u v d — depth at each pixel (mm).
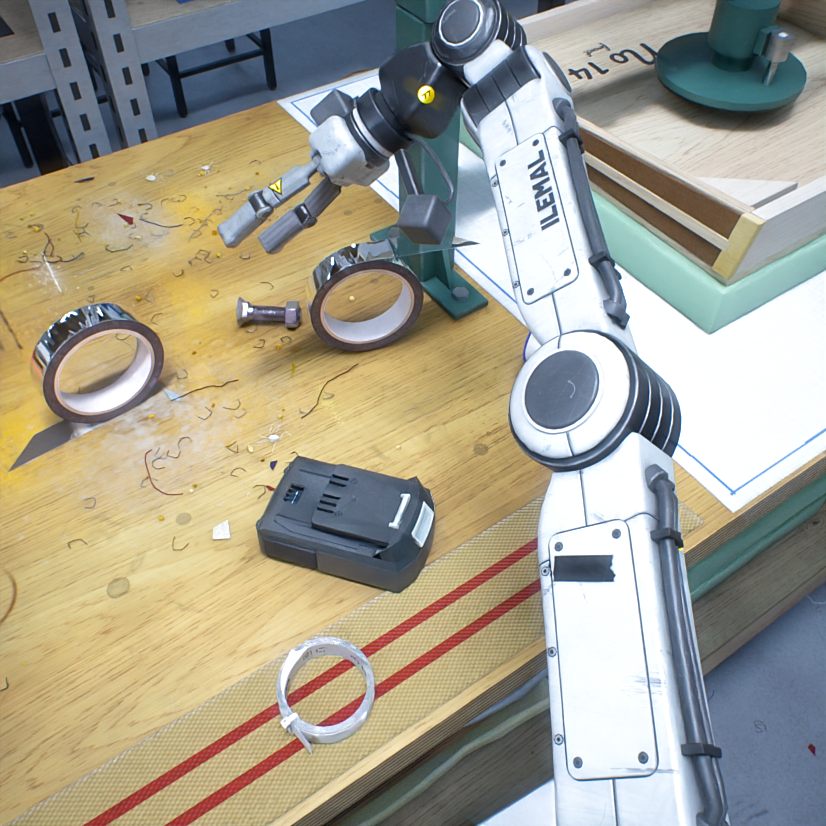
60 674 583
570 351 398
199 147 1008
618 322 427
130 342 793
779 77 924
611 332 413
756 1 878
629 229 833
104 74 988
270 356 783
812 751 1409
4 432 720
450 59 534
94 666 587
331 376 768
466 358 784
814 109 961
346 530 604
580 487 385
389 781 1083
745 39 891
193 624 608
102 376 765
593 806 333
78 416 705
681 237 792
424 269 828
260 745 551
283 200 588
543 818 652
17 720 562
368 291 843
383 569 605
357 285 849
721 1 886
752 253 755
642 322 817
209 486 687
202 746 550
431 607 617
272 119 1050
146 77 2837
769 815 1345
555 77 505
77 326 661
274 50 2968
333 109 583
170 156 995
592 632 358
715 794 318
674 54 957
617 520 368
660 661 338
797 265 821
